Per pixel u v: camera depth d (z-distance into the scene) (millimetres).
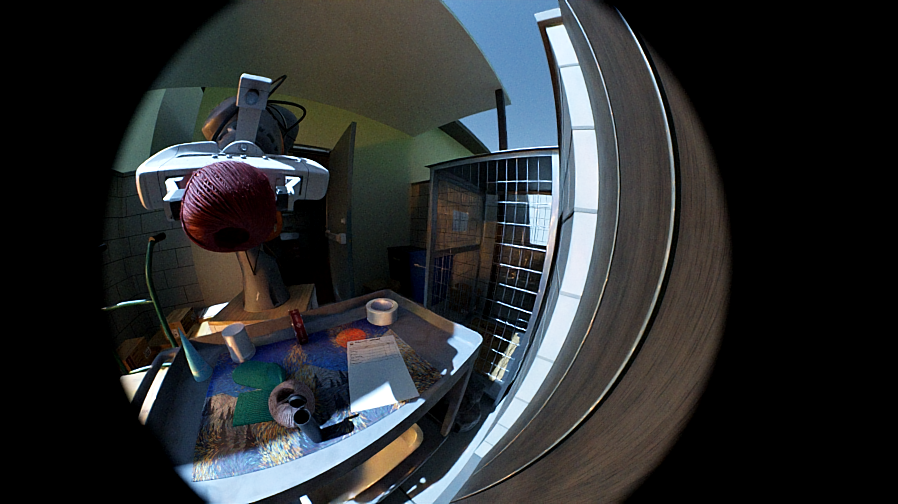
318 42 599
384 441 172
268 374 248
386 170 2381
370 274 2558
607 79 69
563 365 224
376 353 388
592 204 238
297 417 149
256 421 144
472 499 160
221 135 98
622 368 64
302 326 349
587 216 251
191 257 830
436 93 1416
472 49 752
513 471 131
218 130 91
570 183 344
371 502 240
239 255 454
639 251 79
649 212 62
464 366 331
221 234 74
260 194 75
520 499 61
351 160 1184
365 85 1256
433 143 2972
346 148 1201
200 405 105
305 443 146
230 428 107
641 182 70
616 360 75
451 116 1869
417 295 2348
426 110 1774
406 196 2774
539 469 82
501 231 1483
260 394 197
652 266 58
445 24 547
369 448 151
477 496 155
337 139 1738
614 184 135
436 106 1671
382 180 2374
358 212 2215
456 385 435
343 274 1535
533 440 155
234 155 101
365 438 181
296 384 203
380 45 754
